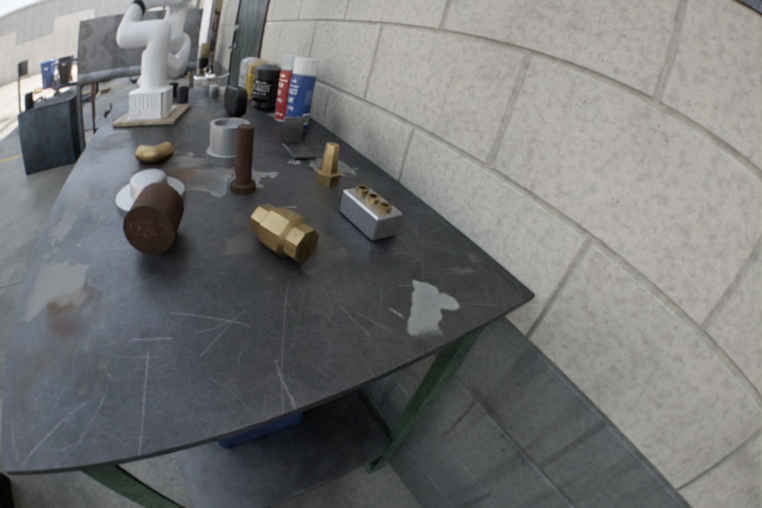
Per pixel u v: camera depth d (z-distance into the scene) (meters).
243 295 0.319
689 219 0.259
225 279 0.330
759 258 0.183
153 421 0.182
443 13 0.484
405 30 0.570
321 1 0.819
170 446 0.173
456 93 0.510
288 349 0.282
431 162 0.592
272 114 0.911
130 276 0.286
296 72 0.712
